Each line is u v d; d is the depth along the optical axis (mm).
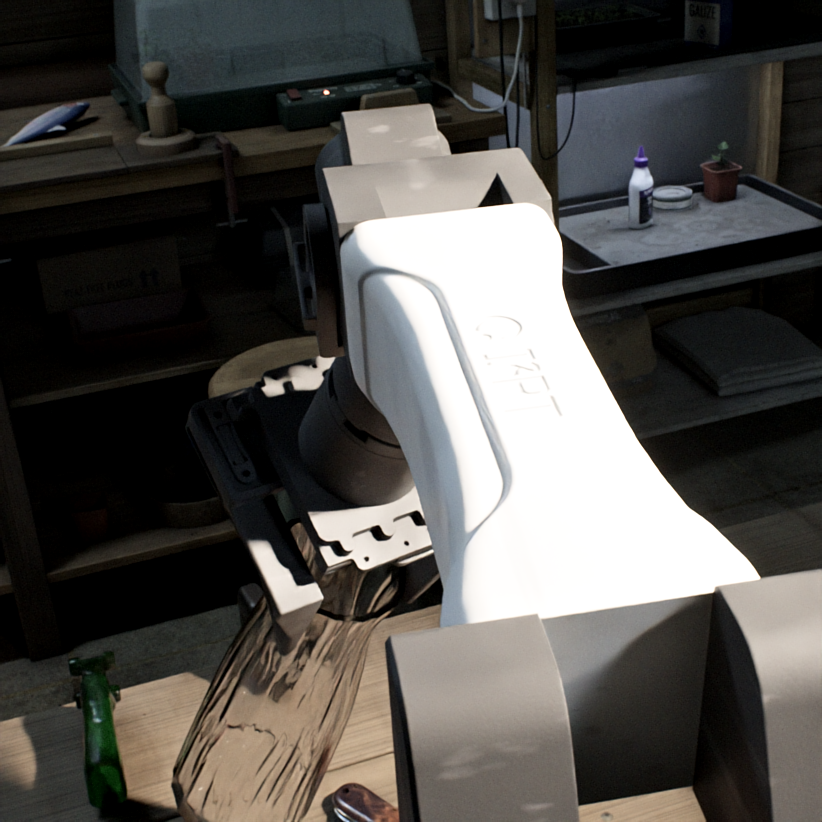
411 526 567
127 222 2105
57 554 2353
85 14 2489
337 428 522
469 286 357
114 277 2494
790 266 2714
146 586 2551
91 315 2395
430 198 412
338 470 539
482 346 331
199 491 2525
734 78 3014
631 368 2875
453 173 419
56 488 2573
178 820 855
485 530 270
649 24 2633
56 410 2575
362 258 379
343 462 533
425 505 342
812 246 2758
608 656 257
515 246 376
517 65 2243
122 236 2521
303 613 564
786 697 233
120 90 2345
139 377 2227
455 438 302
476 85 2802
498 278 360
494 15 2236
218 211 2731
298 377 579
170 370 2242
